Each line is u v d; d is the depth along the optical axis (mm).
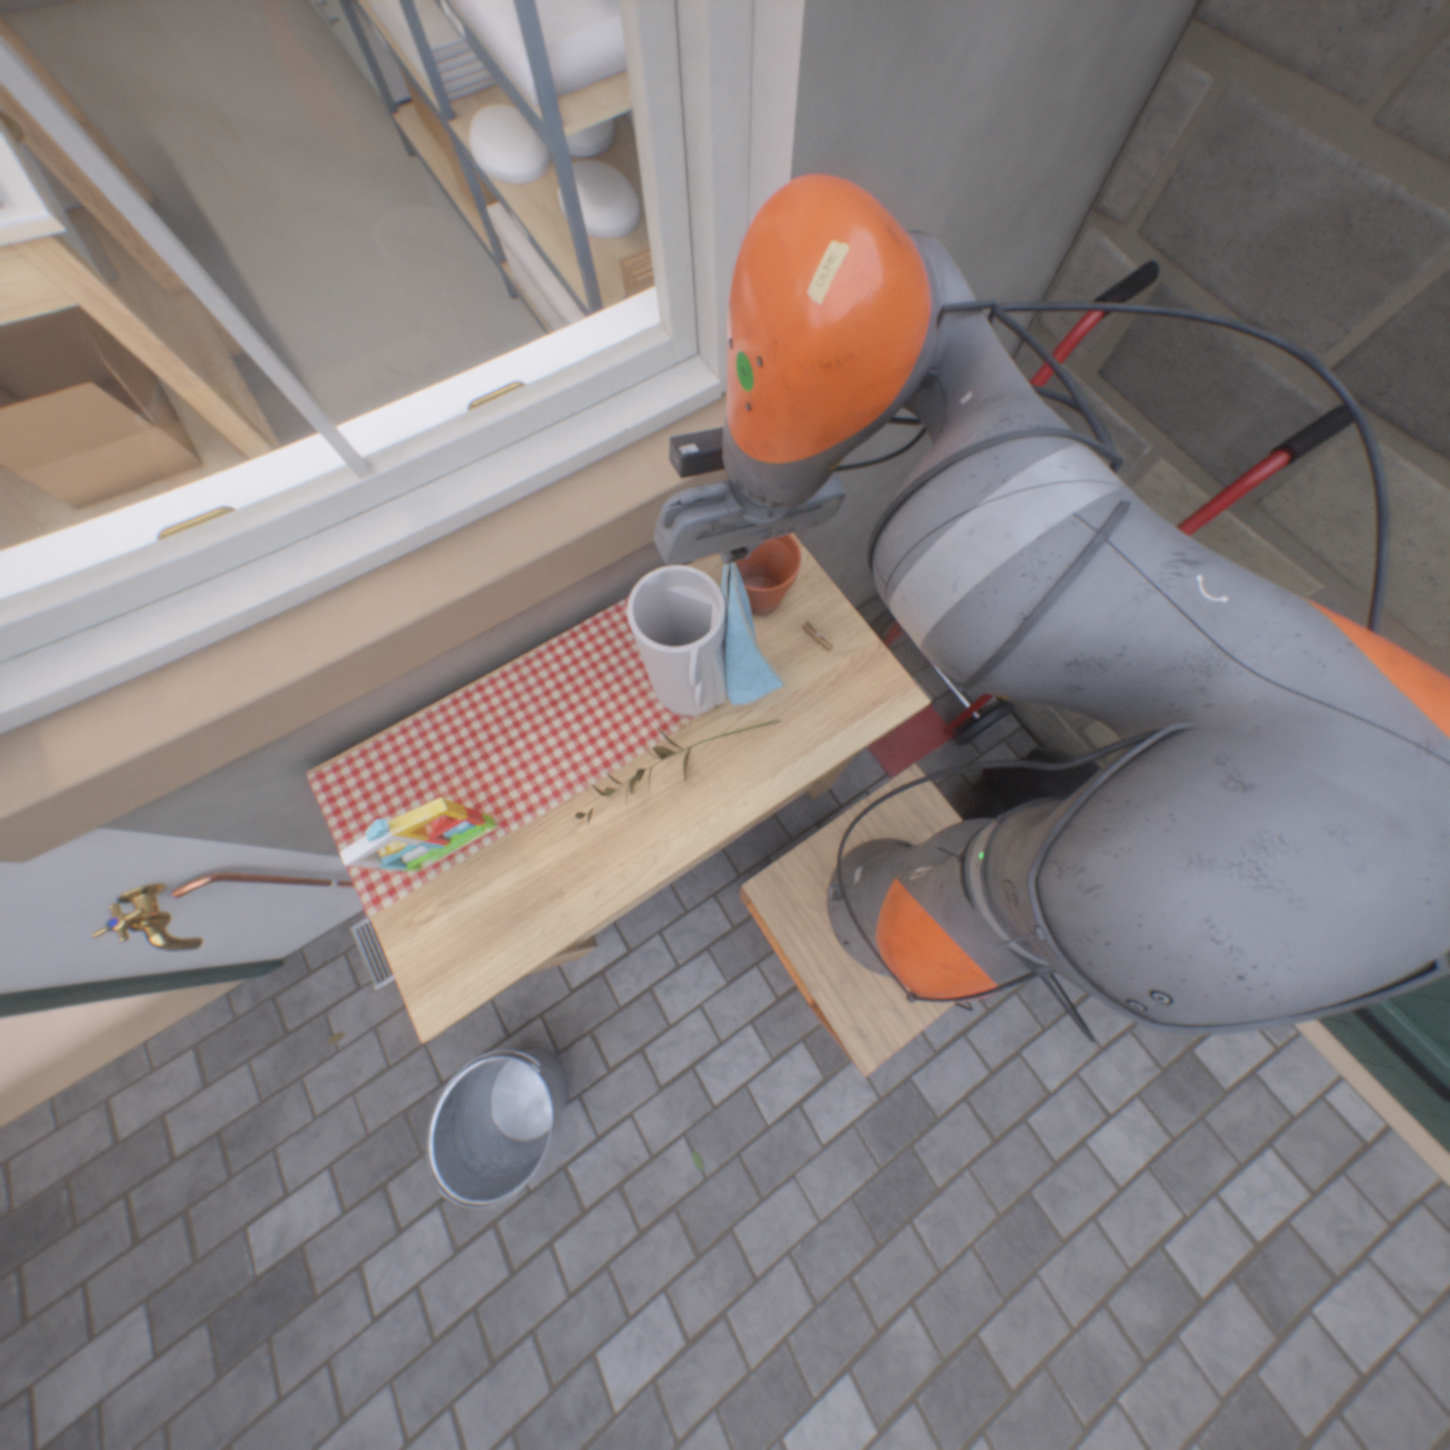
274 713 812
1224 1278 1448
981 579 300
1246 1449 1365
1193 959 250
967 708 1684
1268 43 786
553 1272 1434
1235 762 268
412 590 826
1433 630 929
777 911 1034
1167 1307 1428
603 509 874
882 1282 1430
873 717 1023
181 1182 1501
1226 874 246
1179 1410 1377
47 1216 1487
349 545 817
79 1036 1602
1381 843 241
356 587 827
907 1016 981
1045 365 968
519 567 843
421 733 1010
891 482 1387
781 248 320
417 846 838
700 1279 1430
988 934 510
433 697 1048
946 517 305
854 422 386
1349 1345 1420
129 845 936
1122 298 903
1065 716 1695
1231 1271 1452
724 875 1729
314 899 1459
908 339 352
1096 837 281
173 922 1190
